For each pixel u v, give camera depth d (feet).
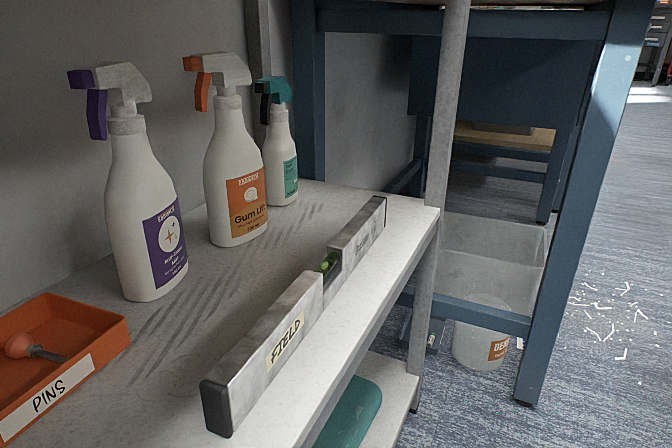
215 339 1.431
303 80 2.880
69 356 1.346
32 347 1.307
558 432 2.994
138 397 1.214
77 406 1.184
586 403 3.219
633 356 3.667
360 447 2.473
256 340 1.187
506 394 3.288
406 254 1.946
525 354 2.993
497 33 2.332
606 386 3.368
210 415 1.079
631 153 9.034
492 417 3.099
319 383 1.266
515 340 3.832
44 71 1.543
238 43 2.459
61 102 1.618
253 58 2.528
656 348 3.758
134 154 1.450
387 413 2.684
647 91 16.374
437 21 2.431
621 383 3.397
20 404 1.083
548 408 3.175
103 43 1.724
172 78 2.075
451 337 3.859
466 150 6.481
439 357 3.633
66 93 1.629
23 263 1.606
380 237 2.090
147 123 1.993
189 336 1.443
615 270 4.897
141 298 1.587
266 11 2.459
